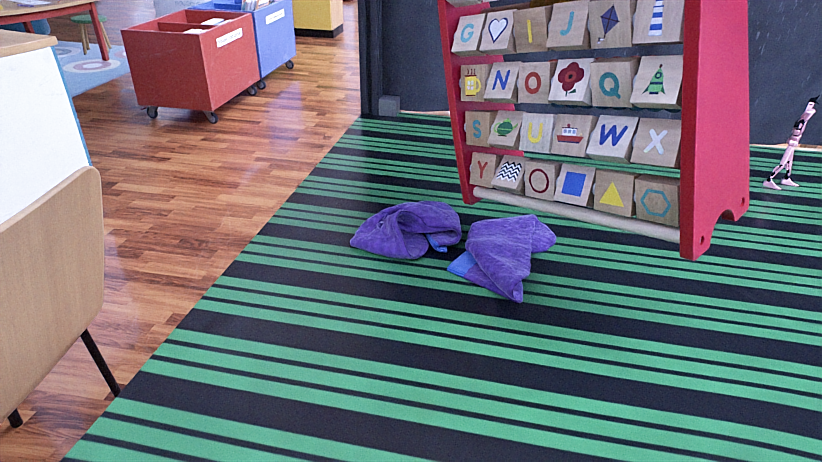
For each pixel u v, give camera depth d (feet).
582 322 1.978
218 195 8.410
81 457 1.446
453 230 2.441
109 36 17.377
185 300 6.224
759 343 1.908
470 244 2.277
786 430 1.594
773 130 3.495
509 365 1.782
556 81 1.612
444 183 2.924
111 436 1.502
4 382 2.826
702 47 1.254
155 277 6.577
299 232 2.448
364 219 2.566
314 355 1.794
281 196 8.448
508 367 1.774
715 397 1.690
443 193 2.822
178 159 9.495
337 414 1.593
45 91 6.609
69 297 3.229
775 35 3.199
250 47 11.947
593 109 3.664
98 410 4.863
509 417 1.603
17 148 6.317
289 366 1.749
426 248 2.344
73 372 5.237
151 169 9.122
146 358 5.430
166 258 6.924
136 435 1.508
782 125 3.484
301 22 17.702
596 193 1.645
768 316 2.038
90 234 3.303
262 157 9.682
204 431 1.528
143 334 5.724
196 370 1.723
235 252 7.086
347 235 2.439
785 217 2.708
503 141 1.837
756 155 3.390
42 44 6.505
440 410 1.617
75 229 3.114
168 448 1.476
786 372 1.792
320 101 12.445
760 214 2.727
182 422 1.551
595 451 1.511
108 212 7.865
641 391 1.704
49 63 6.627
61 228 2.965
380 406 1.622
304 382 1.694
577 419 1.604
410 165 3.111
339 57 15.907
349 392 1.665
